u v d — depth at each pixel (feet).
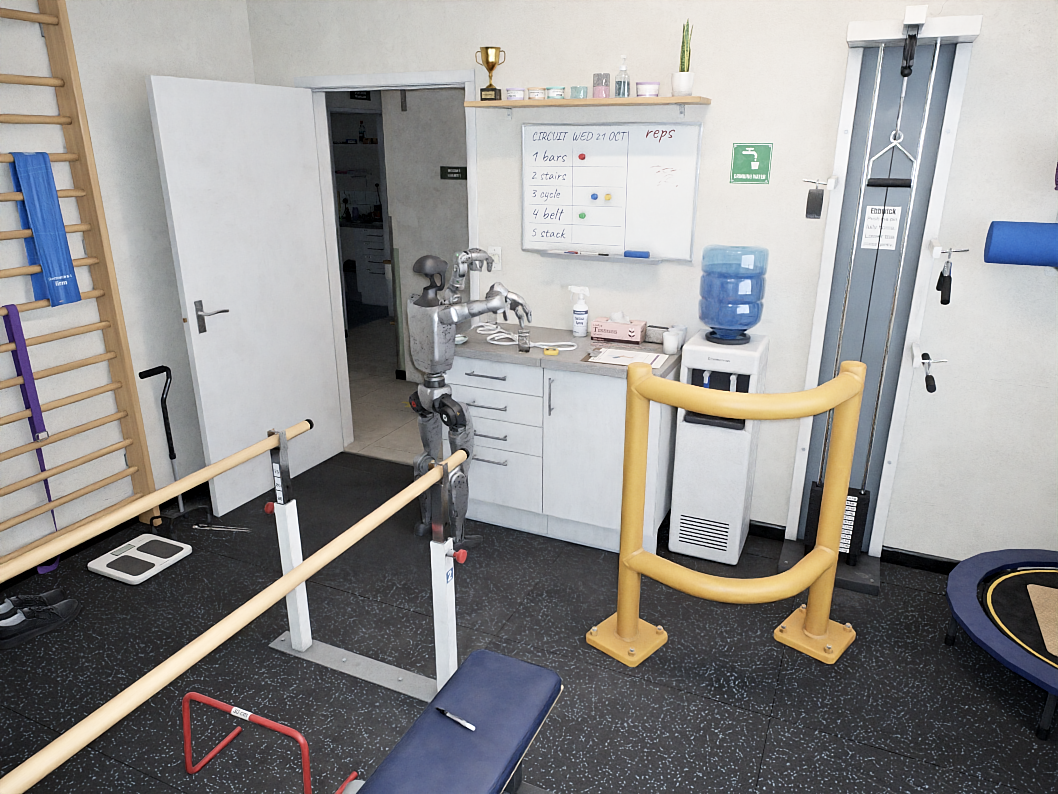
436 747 5.539
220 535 11.449
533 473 10.939
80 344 10.583
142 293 11.381
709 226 10.386
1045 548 9.843
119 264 10.964
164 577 10.344
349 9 11.666
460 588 10.102
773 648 8.916
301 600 8.639
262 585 10.163
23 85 9.414
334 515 12.069
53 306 9.833
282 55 12.429
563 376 10.244
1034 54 8.344
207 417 11.451
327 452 14.118
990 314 9.291
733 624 9.359
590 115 10.606
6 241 9.486
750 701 8.069
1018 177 8.748
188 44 11.513
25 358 9.604
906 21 7.309
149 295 11.497
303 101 12.255
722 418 10.053
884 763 7.266
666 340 10.328
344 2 11.666
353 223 26.759
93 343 10.762
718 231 10.356
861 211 9.411
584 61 10.413
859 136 9.170
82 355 10.634
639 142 10.395
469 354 10.658
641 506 8.350
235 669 8.543
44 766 3.781
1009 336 9.277
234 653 8.810
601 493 10.559
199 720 7.788
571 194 11.032
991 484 9.880
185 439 12.512
